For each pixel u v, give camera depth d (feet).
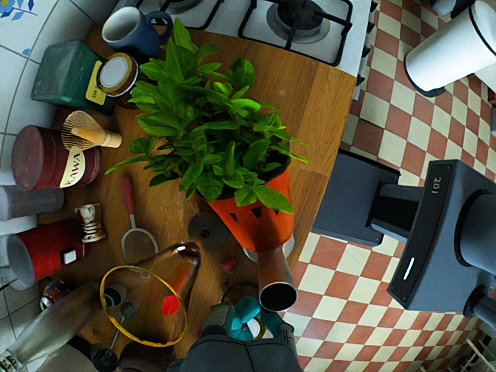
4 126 0.723
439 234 0.908
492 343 3.869
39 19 0.631
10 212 0.709
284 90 1.048
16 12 0.472
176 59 0.487
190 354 0.315
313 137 1.066
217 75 0.685
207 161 0.459
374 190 3.162
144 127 0.363
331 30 1.156
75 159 0.871
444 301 0.939
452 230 0.900
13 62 0.620
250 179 0.505
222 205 0.701
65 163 0.806
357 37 1.153
